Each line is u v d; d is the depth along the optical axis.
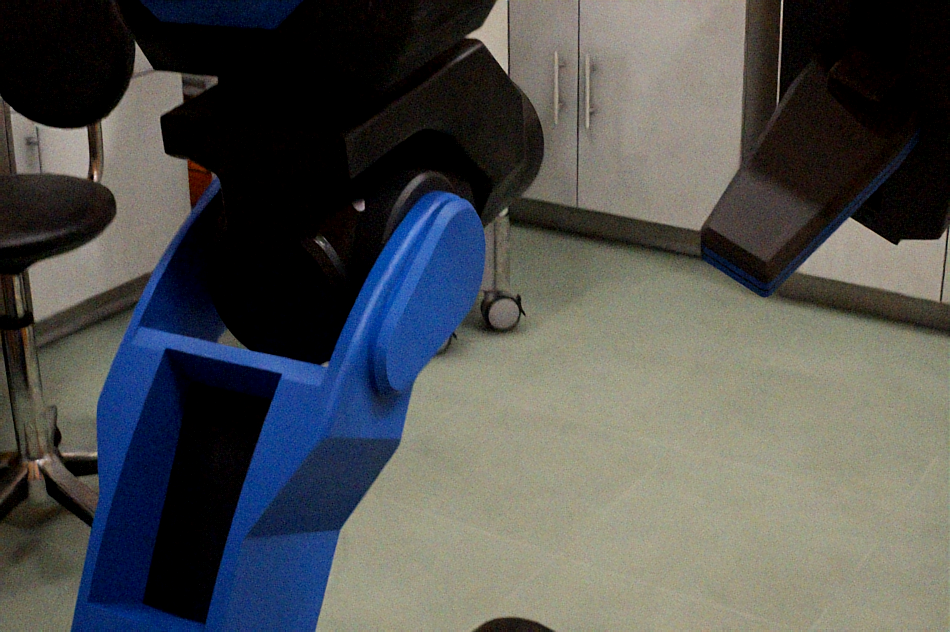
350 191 0.860
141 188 2.918
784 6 0.352
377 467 0.868
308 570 0.853
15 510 2.242
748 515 2.206
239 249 0.860
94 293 2.865
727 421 2.507
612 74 3.175
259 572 0.803
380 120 0.819
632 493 2.280
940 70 0.327
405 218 0.857
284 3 0.739
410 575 2.069
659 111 3.139
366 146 0.810
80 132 2.745
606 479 2.324
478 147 0.939
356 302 0.820
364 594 2.024
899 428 2.465
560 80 3.255
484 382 2.673
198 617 0.846
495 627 1.329
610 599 2.002
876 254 2.833
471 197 0.956
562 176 3.335
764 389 2.624
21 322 2.021
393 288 0.831
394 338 0.823
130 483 0.836
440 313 0.870
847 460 2.362
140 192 2.918
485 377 2.694
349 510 0.874
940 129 0.345
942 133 0.345
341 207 0.852
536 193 3.391
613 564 2.087
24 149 2.634
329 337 0.858
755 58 3.035
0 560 2.102
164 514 0.868
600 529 2.179
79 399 2.623
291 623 0.844
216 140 0.830
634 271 3.196
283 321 0.870
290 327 0.869
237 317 0.886
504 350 2.807
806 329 2.879
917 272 2.794
